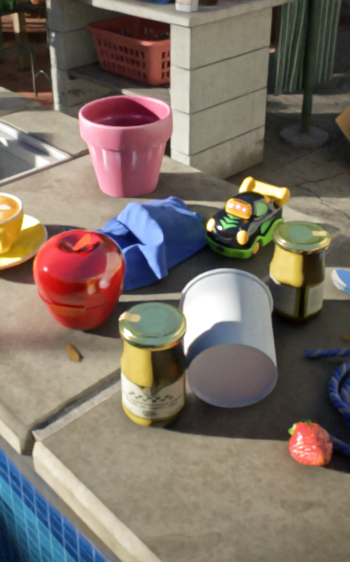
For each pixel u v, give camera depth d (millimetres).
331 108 3924
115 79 3236
